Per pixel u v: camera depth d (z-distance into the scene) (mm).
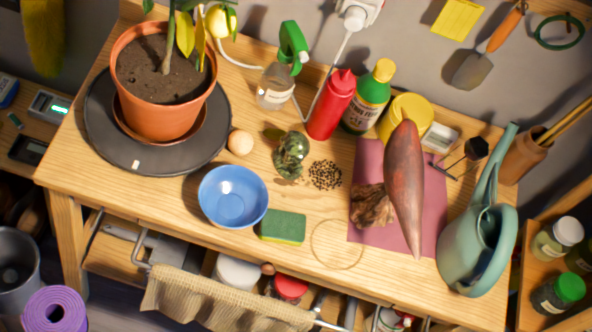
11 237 1704
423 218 1302
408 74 1353
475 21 1138
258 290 1661
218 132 1261
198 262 1656
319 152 1319
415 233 1058
